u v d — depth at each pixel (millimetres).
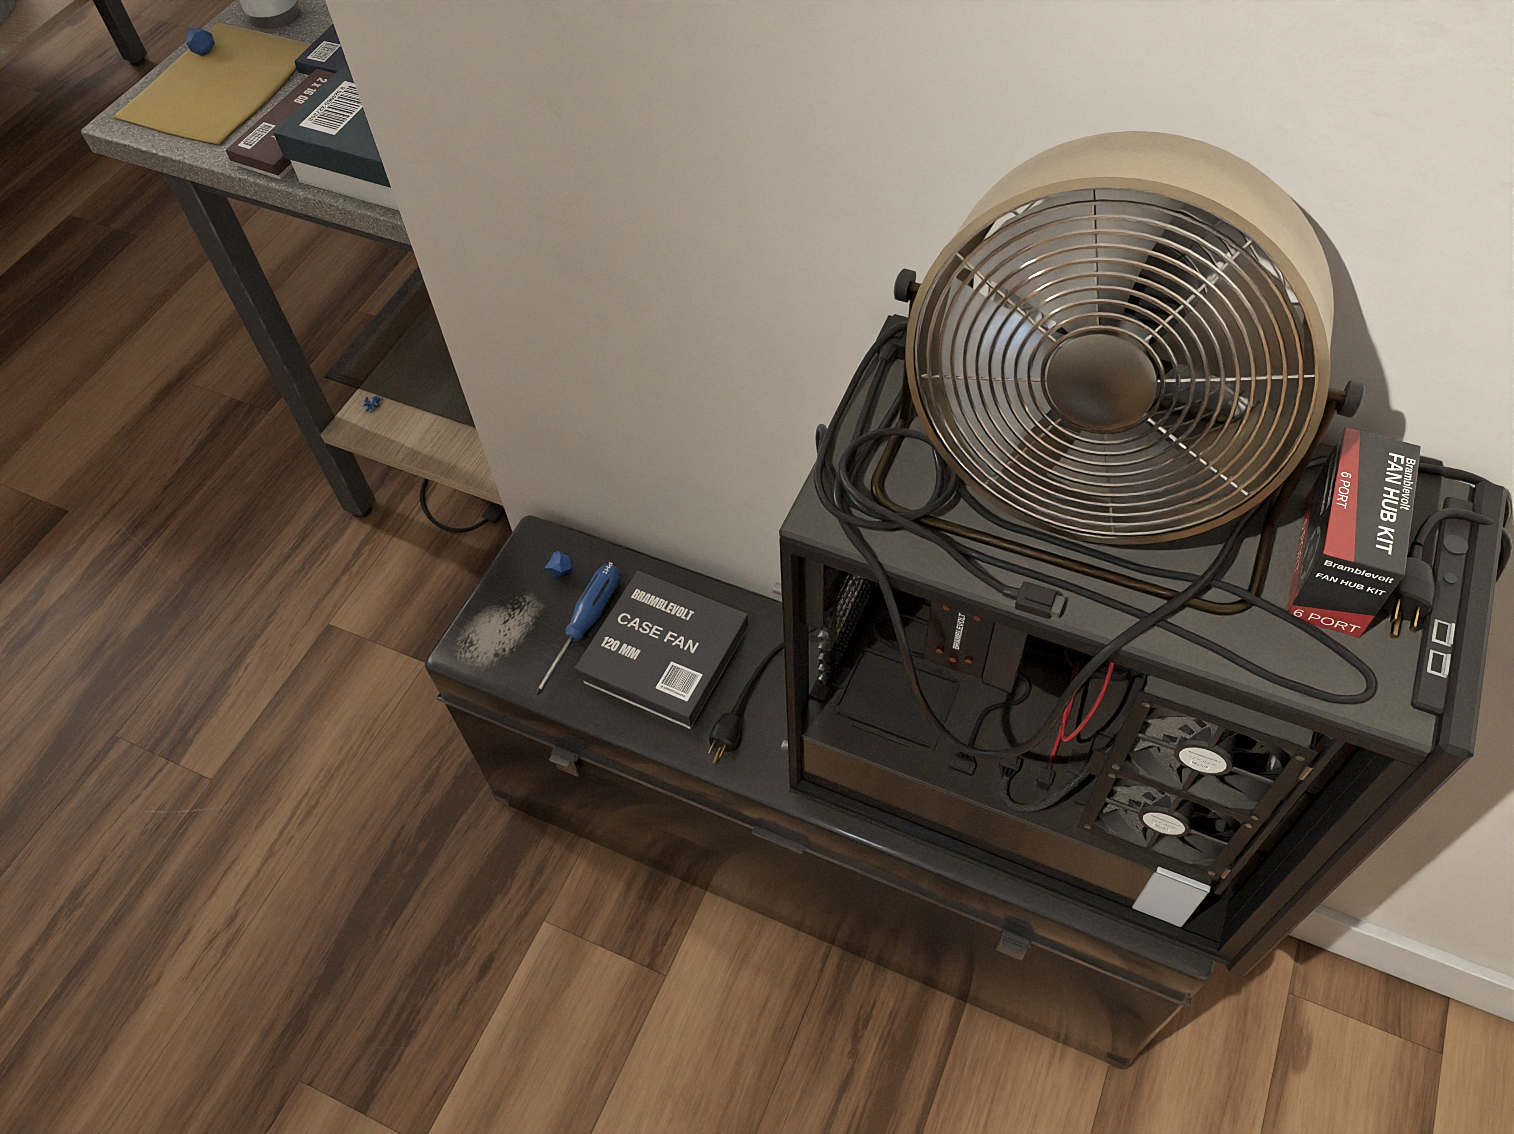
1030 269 722
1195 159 686
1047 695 1164
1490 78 661
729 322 1082
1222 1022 1477
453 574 1906
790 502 1265
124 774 1732
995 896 1194
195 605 1894
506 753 1490
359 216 1280
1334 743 805
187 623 1875
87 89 2703
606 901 1596
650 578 1379
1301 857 925
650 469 1329
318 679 1808
